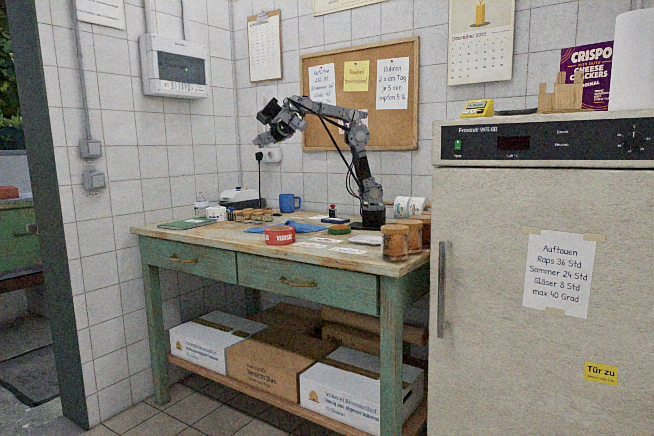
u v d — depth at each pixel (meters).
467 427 1.298
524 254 1.132
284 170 2.308
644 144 0.954
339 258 1.312
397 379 1.300
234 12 2.334
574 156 1.032
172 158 2.114
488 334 1.218
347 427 1.512
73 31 1.701
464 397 1.288
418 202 1.763
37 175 1.761
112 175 1.876
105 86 1.821
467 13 1.654
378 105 1.933
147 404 2.057
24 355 2.572
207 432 1.846
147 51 1.905
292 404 1.653
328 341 1.953
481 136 1.144
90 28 1.753
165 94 1.966
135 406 2.042
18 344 2.723
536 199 1.096
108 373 1.932
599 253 1.036
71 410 1.927
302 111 1.594
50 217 1.753
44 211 1.775
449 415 1.325
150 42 1.877
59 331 1.871
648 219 0.973
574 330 1.093
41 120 1.670
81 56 1.707
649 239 0.977
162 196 2.085
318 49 2.076
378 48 1.892
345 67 1.996
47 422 1.935
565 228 1.069
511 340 1.185
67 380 1.902
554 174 1.064
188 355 1.998
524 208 1.115
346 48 1.973
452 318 1.271
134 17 1.900
